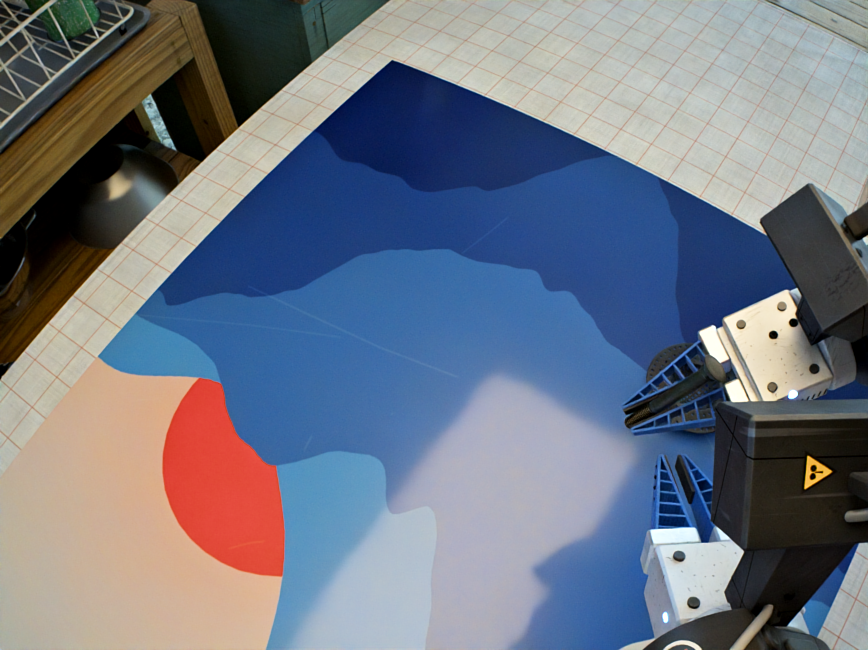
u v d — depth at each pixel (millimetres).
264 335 774
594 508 696
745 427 207
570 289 781
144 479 722
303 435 732
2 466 735
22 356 782
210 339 776
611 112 877
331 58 932
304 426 736
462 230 813
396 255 804
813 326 351
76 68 864
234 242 820
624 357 750
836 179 836
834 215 273
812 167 843
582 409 731
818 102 888
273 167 860
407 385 747
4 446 743
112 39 882
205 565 690
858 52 932
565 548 684
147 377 763
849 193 828
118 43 855
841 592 657
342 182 845
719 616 245
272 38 1071
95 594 683
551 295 779
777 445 204
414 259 801
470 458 718
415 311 777
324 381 752
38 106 841
